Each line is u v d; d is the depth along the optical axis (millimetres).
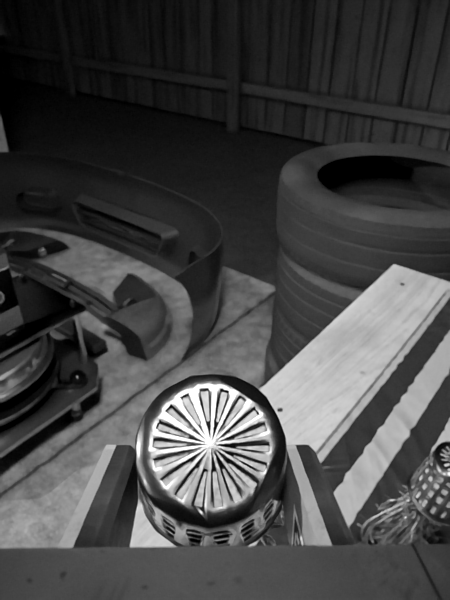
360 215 1138
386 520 435
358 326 764
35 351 1478
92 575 82
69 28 5657
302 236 1266
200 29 4619
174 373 1874
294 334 1442
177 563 85
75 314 1574
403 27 3592
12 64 6590
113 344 2013
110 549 88
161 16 4826
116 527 120
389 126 3944
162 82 5162
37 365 1483
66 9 5560
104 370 1883
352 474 538
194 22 4627
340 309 1251
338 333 748
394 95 3824
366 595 79
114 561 85
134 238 2512
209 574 83
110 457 143
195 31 4667
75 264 2550
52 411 1529
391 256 1143
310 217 1220
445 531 484
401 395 640
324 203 1188
